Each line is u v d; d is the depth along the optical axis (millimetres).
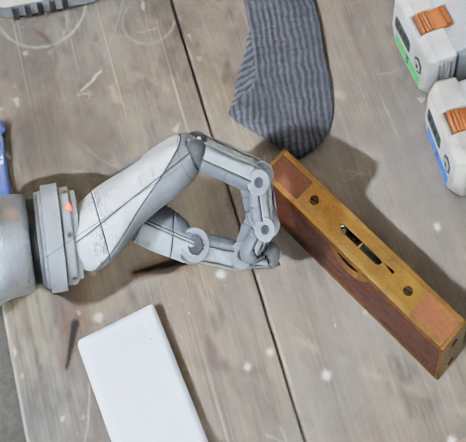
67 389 967
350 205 1040
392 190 1046
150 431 932
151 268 1017
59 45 1135
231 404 956
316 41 1116
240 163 862
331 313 991
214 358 976
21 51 1134
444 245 1018
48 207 837
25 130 1090
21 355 983
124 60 1124
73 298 1006
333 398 955
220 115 1090
